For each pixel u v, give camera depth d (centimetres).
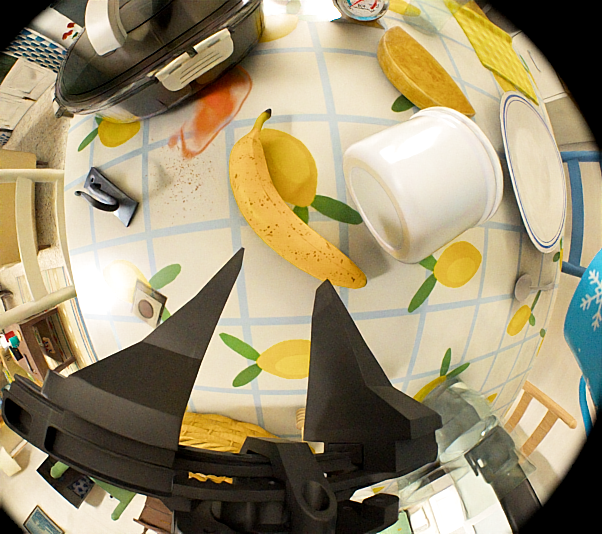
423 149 8.0
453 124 7.3
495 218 15.6
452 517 102.6
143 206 19.2
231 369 23.2
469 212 8.6
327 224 18.3
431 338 20.2
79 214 20.0
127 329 23.4
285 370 22.6
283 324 21.1
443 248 17.6
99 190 17.0
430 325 19.8
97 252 21.1
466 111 10.7
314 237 15.9
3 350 124.5
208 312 6.0
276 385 23.2
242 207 15.8
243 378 23.4
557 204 11.0
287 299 20.4
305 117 15.8
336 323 8.7
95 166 18.2
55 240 104.8
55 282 113.7
